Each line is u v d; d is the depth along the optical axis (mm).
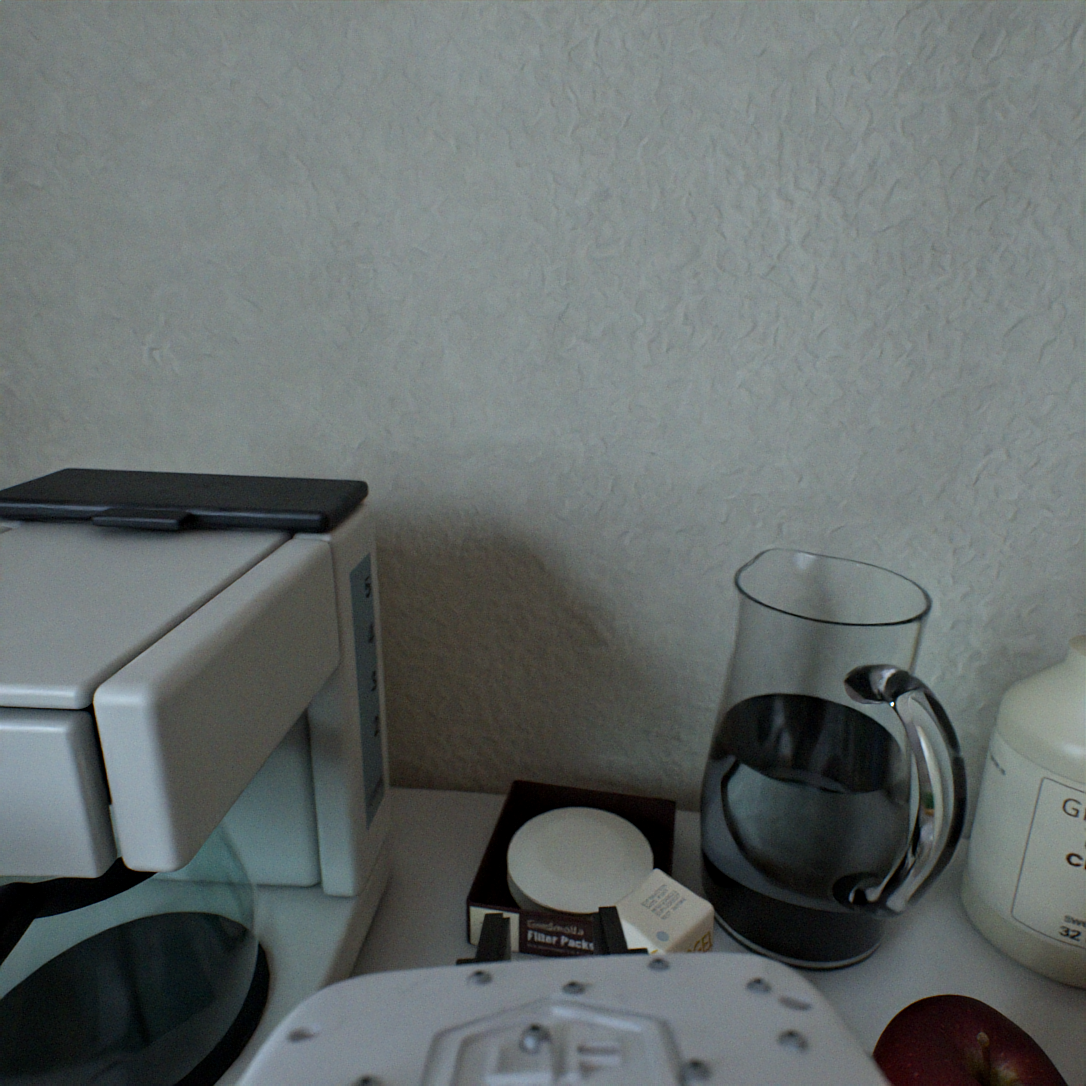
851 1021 422
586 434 511
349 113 466
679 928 345
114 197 496
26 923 286
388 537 551
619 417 505
